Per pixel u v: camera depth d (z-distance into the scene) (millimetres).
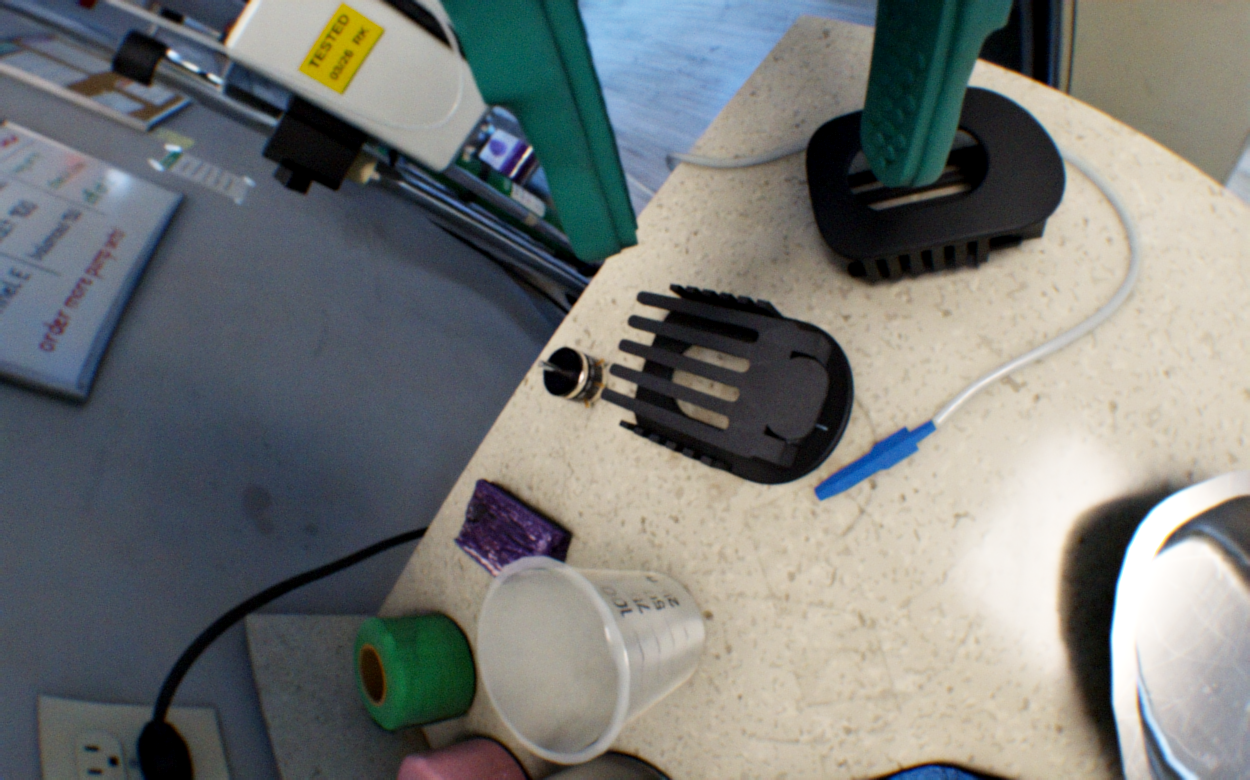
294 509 340
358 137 299
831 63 186
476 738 208
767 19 1415
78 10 650
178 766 110
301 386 469
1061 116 121
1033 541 109
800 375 138
